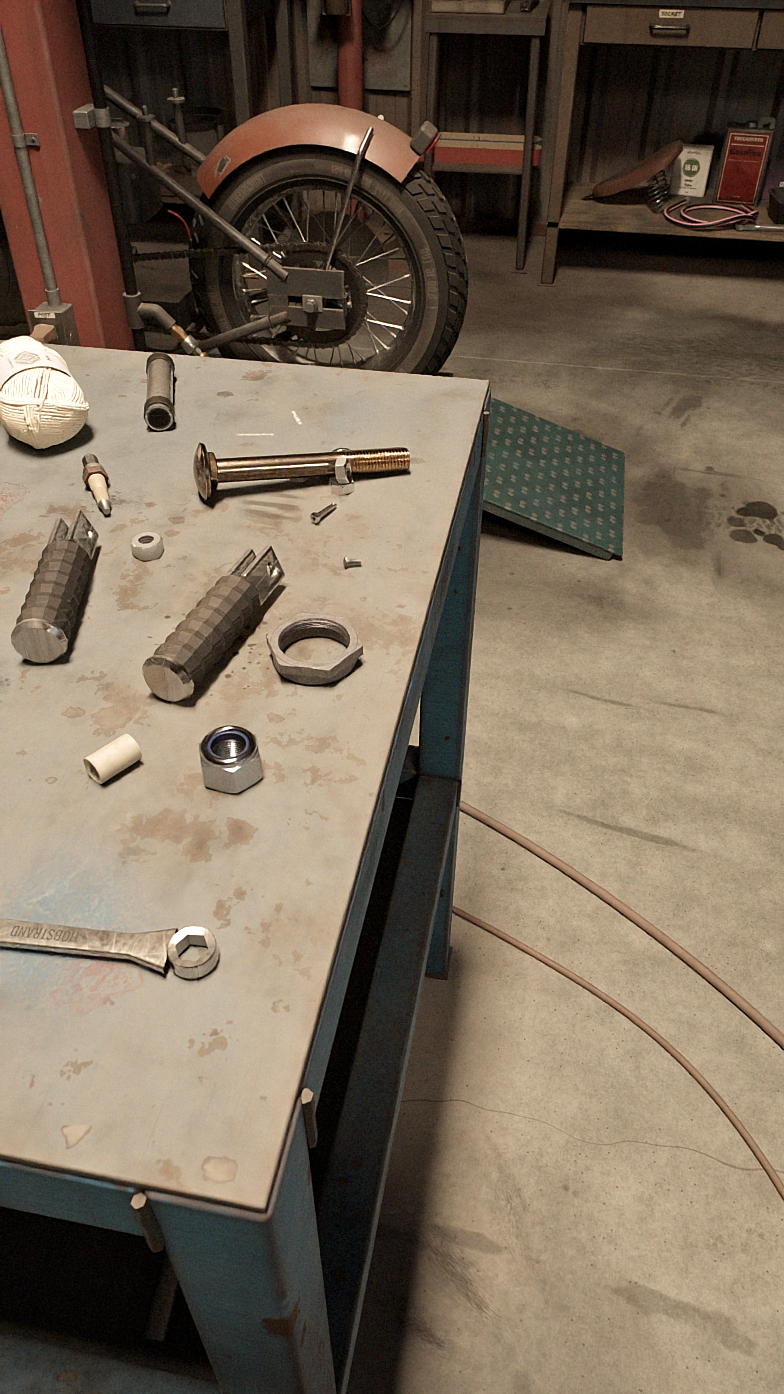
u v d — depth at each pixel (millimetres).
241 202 2080
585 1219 1195
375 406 847
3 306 2317
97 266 1666
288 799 505
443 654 1046
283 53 3723
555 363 3101
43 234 1601
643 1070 1339
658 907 1541
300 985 424
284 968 430
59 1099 386
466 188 4000
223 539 689
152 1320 765
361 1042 913
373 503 726
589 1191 1220
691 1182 1228
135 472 759
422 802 1138
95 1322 782
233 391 869
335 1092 925
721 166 3559
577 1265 1157
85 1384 712
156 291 3565
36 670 581
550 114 3797
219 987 423
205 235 2140
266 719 550
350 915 463
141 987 423
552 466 2428
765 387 2974
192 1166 367
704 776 1754
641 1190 1221
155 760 526
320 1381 571
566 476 2416
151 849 480
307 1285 471
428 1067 1341
